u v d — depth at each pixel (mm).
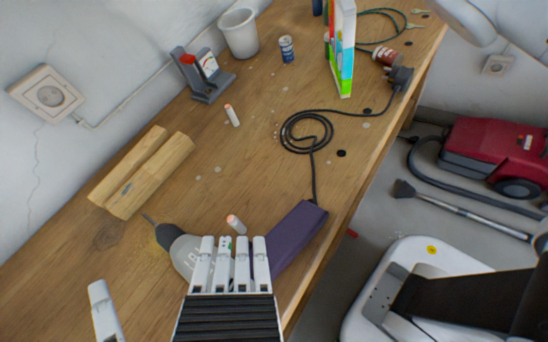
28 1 415
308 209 377
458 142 1133
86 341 390
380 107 496
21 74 441
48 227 547
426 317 465
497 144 1056
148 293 407
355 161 444
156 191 524
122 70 572
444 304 436
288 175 463
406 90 503
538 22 247
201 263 238
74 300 434
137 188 493
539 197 1111
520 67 1016
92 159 593
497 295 332
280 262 339
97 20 500
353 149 458
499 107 1184
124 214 491
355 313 737
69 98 486
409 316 556
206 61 639
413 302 557
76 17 472
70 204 569
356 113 503
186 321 167
